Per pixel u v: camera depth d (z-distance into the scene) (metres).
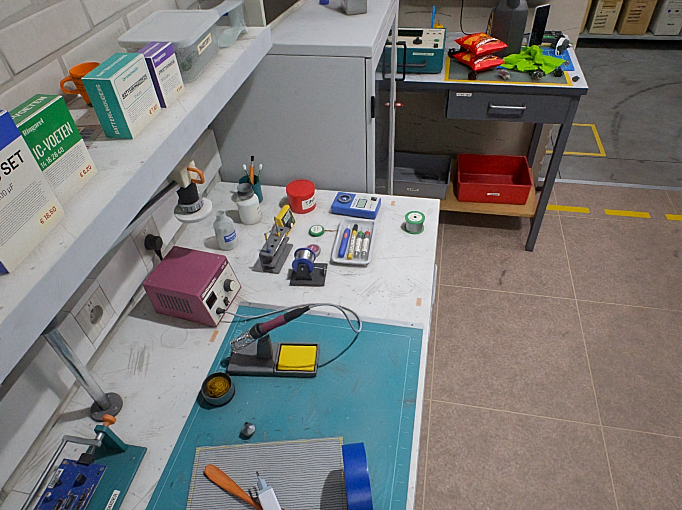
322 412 0.913
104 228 0.633
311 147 1.390
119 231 0.665
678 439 1.642
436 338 1.999
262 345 0.956
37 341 0.835
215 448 0.868
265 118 1.354
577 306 2.087
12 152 0.541
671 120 3.200
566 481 1.560
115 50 0.995
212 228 1.338
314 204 1.373
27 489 0.836
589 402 1.757
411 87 1.878
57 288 0.562
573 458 1.613
